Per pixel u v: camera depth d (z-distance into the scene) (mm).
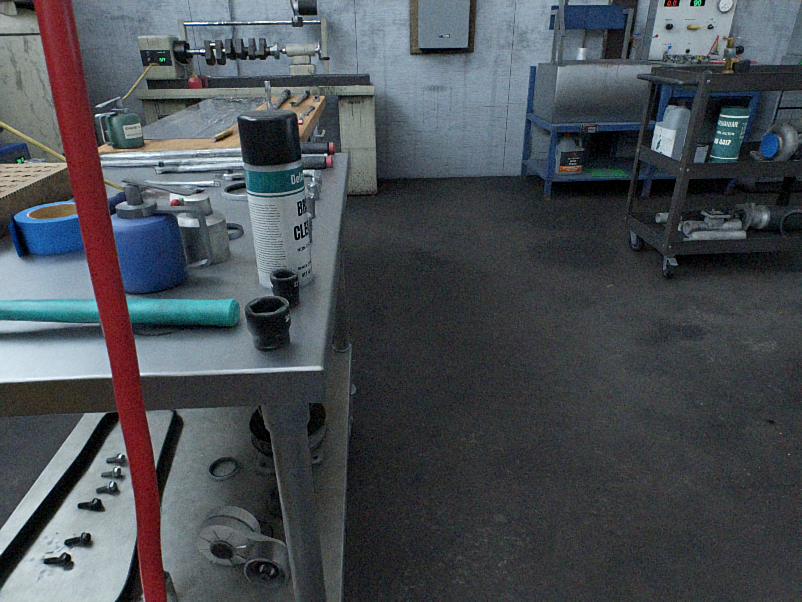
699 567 1271
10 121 3162
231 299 574
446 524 1391
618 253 3045
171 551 978
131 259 625
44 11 245
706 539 1340
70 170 276
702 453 1611
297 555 657
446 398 1866
